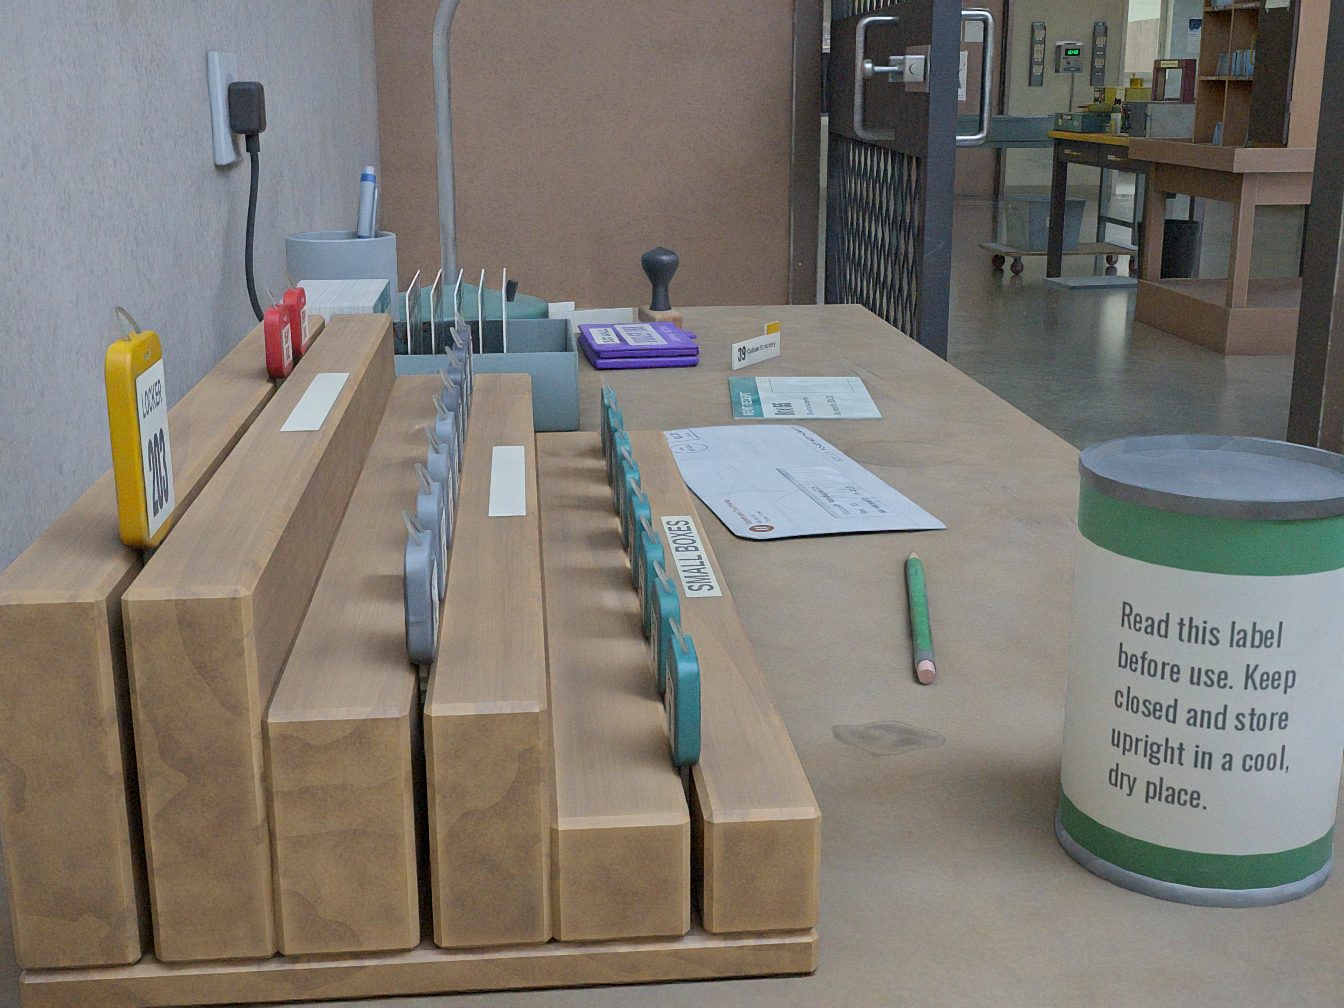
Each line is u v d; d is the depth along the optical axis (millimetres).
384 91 2631
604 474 692
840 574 700
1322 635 405
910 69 1773
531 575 455
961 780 496
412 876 372
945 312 1838
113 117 909
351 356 635
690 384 1129
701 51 2662
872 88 2195
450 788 365
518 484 554
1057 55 14498
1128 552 411
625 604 522
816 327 1382
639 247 2737
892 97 2028
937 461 903
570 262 2733
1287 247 10430
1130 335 6943
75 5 837
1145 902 422
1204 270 9224
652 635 455
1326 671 409
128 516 365
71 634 348
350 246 1126
